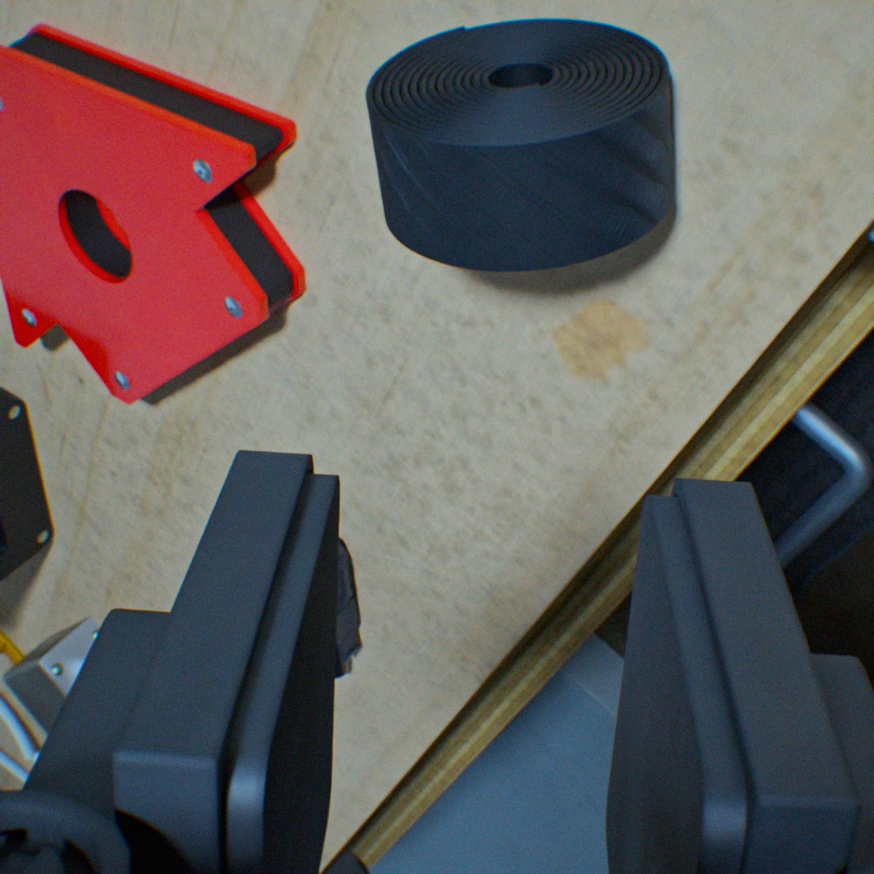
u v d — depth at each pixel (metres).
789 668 0.081
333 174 0.369
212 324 0.404
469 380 0.381
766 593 0.089
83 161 0.398
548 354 0.358
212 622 0.083
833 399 1.679
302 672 0.089
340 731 0.531
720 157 0.296
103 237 0.434
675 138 0.300
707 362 0.328
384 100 0.280
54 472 0.555
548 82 0.283
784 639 0.084
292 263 0.394
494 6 0.309
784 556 0.594
